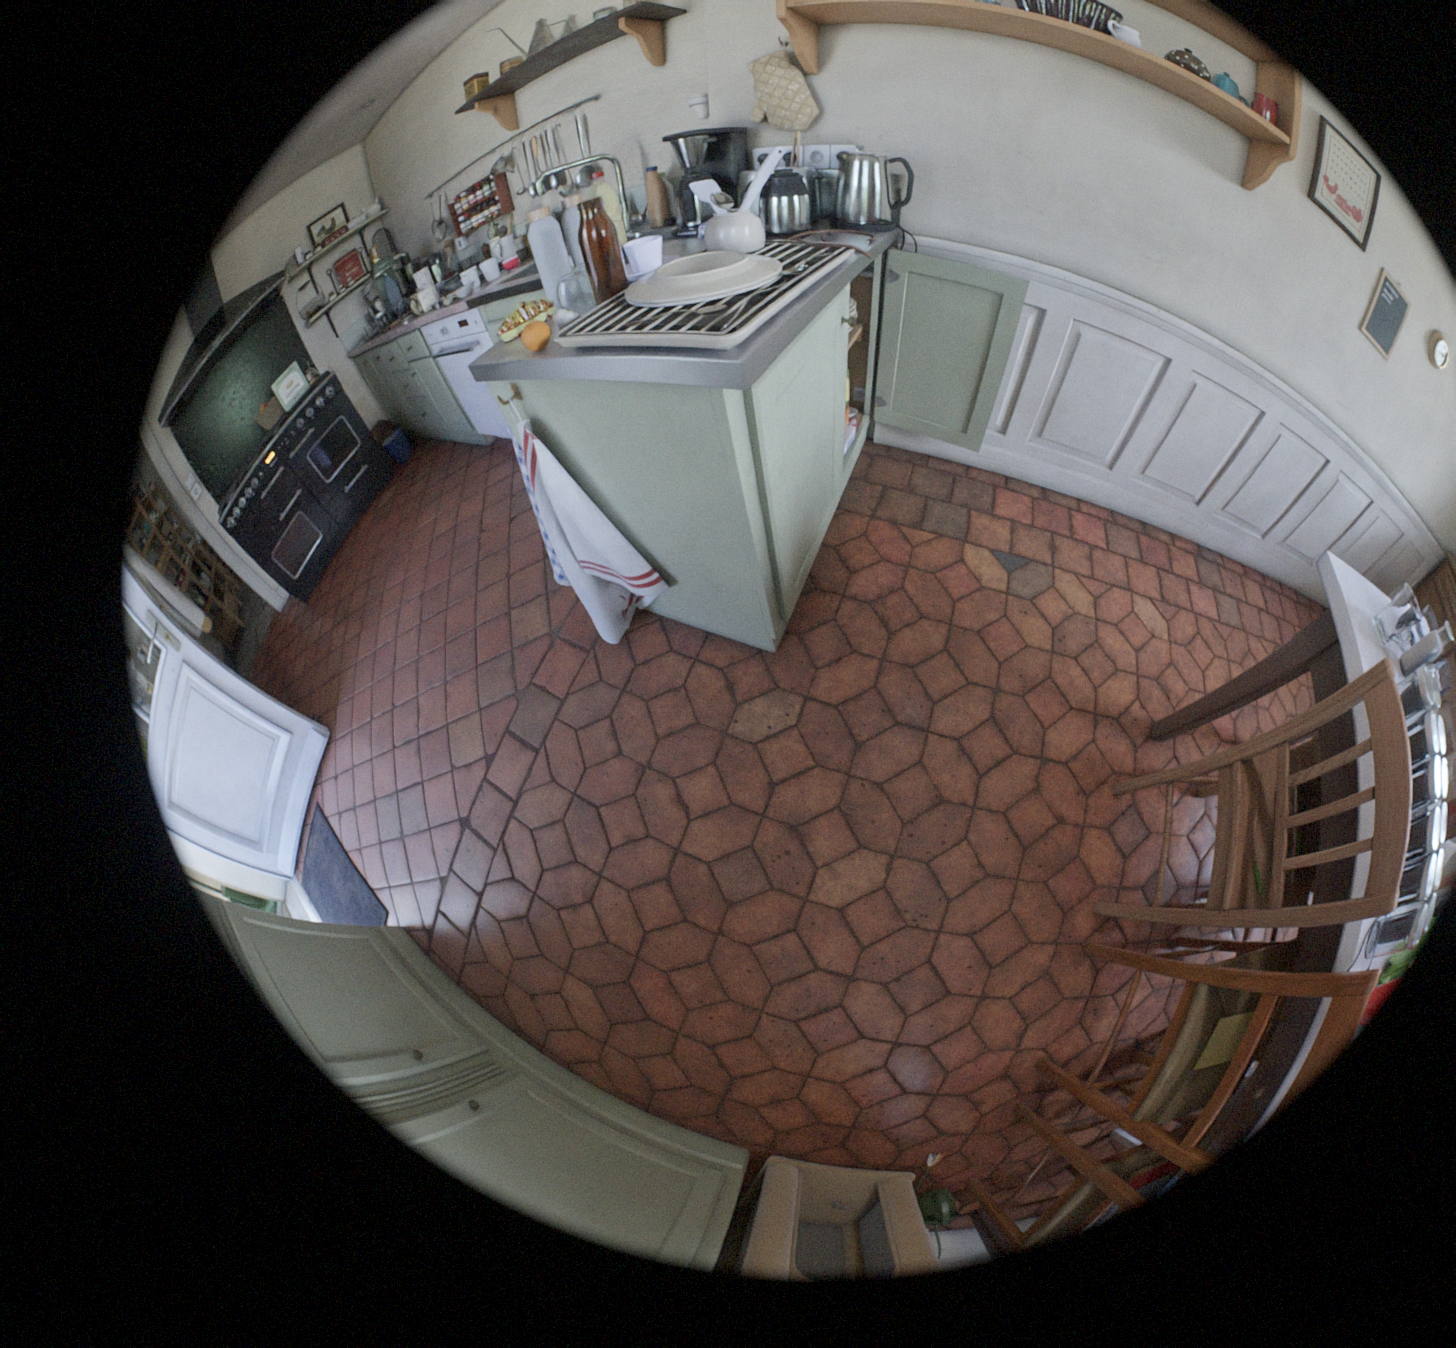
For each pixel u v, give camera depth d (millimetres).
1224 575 1316
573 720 1045
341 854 622
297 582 1103
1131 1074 372
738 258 525
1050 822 893
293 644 1076
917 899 813
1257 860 398
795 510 886
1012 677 1122
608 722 1048
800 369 650
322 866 549
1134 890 750
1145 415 1116
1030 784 954
